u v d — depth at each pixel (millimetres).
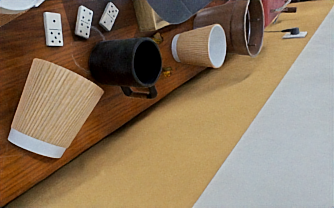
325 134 440
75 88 341
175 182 394
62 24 423
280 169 380
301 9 1865
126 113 560
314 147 413
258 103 592
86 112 368
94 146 541
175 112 626
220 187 368
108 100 516
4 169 370
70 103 342
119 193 393
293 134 456
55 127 338
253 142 455
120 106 544
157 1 173
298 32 1115
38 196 421
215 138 488
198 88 749
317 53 857
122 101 548
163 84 660
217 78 801
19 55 373
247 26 785
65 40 429
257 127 498
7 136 369
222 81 768
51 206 393
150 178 413
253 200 336
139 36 573
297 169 374
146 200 369
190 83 802
